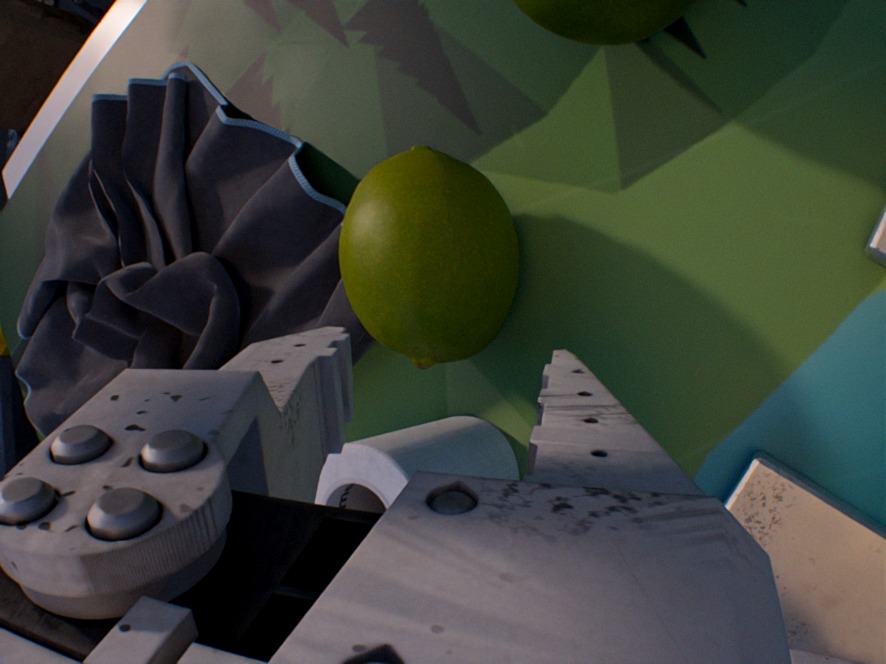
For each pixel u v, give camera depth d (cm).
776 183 20.5
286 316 27.7
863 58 18.9
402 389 26.7
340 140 27.9
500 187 24.8
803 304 20.2
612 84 22.8
